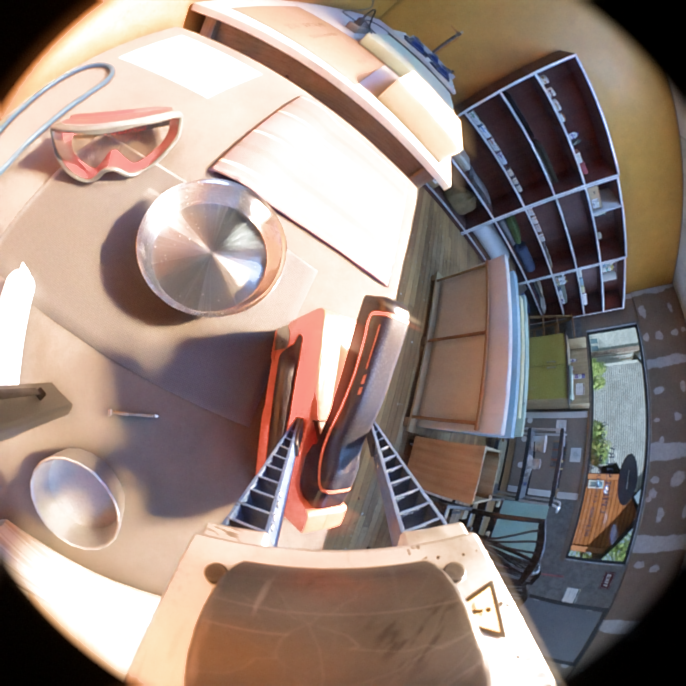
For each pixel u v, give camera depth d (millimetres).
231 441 220
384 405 1431
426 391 1559
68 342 134
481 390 1187
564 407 2575
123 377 167
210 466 202
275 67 350
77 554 81
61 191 121
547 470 2377
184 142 215
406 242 446
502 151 1726
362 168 398
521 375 1291
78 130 86
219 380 224
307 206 311
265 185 268
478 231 2453
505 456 2288
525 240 2561
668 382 1347
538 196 1761
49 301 121
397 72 539
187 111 214
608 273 2017
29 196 92
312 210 315
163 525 156
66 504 95
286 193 292
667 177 715
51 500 83
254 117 280
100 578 80
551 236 2304
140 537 136
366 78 405
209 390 216
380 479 117
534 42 635
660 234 1229
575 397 2555
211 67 231
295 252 298
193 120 220
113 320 166
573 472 2056
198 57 213
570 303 2994
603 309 2423
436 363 1597
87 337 147
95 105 124
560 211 1699
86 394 140
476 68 1103
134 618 67
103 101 130
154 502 158
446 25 828
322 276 318
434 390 1505
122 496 135
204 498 190
